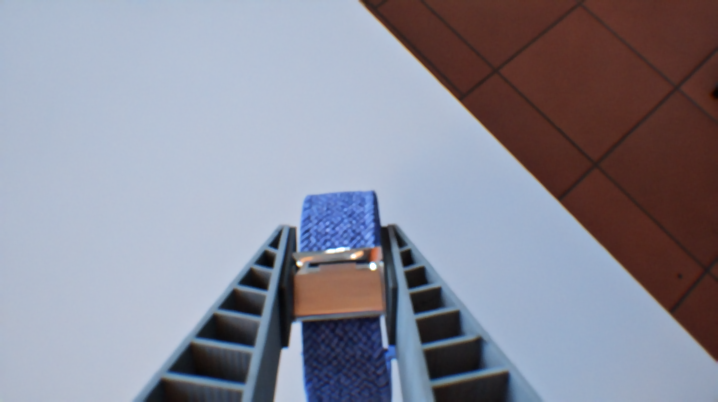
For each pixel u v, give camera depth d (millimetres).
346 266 126
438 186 303
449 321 108
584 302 285
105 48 320
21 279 270
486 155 312
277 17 336
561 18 1245
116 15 329
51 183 289
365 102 319
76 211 284
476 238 294
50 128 300
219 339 107
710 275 1048
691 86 1201
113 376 257
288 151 305
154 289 273
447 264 288
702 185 1115
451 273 286
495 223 298
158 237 282
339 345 126
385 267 131
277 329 116
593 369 273
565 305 284
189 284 275
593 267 293
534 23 1233
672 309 1019
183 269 277
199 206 290
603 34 1235
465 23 1220
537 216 301
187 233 284
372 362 126
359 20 340
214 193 293
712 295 1032
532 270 290
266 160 302
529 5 1250
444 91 325
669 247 1061
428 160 308
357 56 330
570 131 1139
